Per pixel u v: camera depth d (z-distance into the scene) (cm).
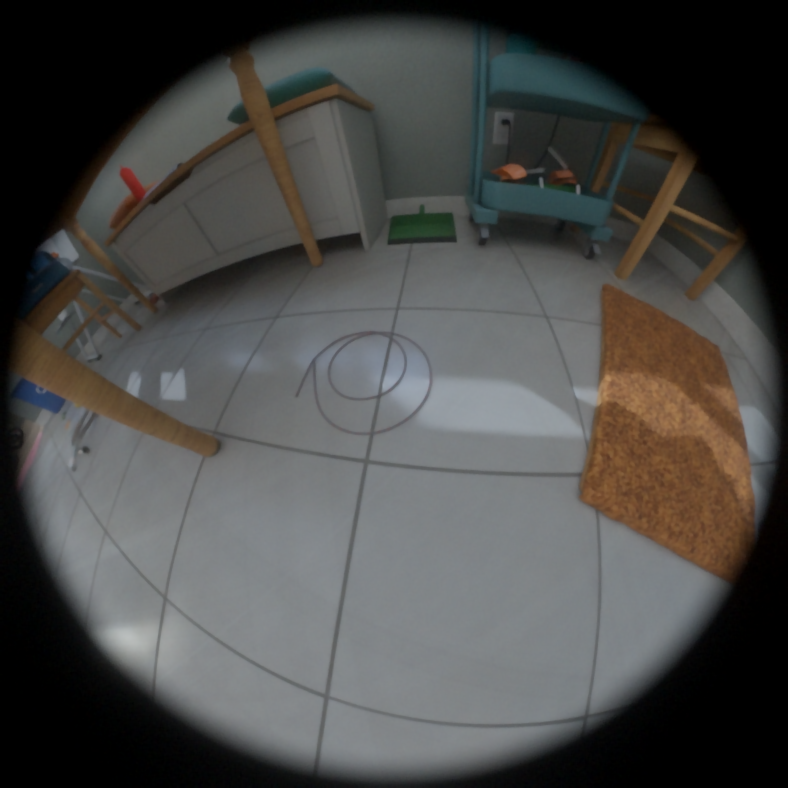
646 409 22.9
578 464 24.0
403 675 14.7
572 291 42.1
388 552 22.7
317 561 22.7
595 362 31.4
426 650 16.2
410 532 23.6
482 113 28.1
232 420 35.5
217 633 17.3
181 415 38.6
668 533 14.5
